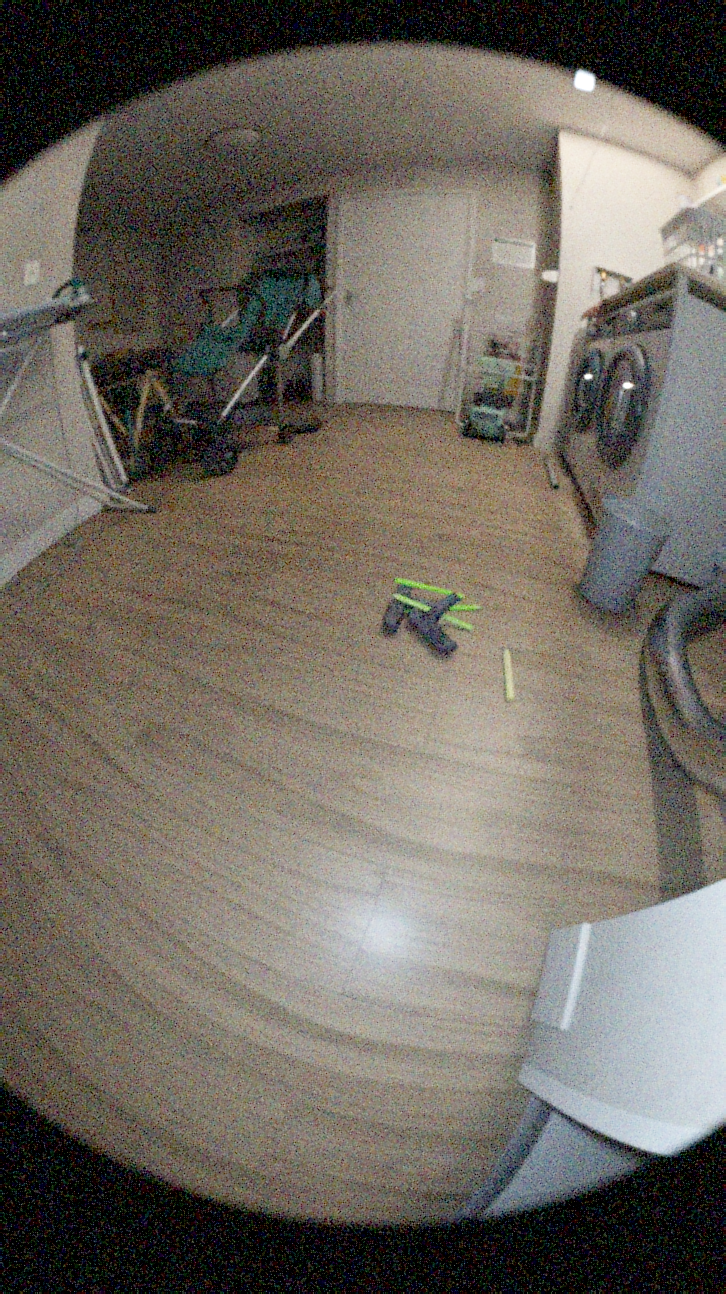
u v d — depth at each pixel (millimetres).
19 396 643
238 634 704
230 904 352
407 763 521
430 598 805
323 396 2968
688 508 769
